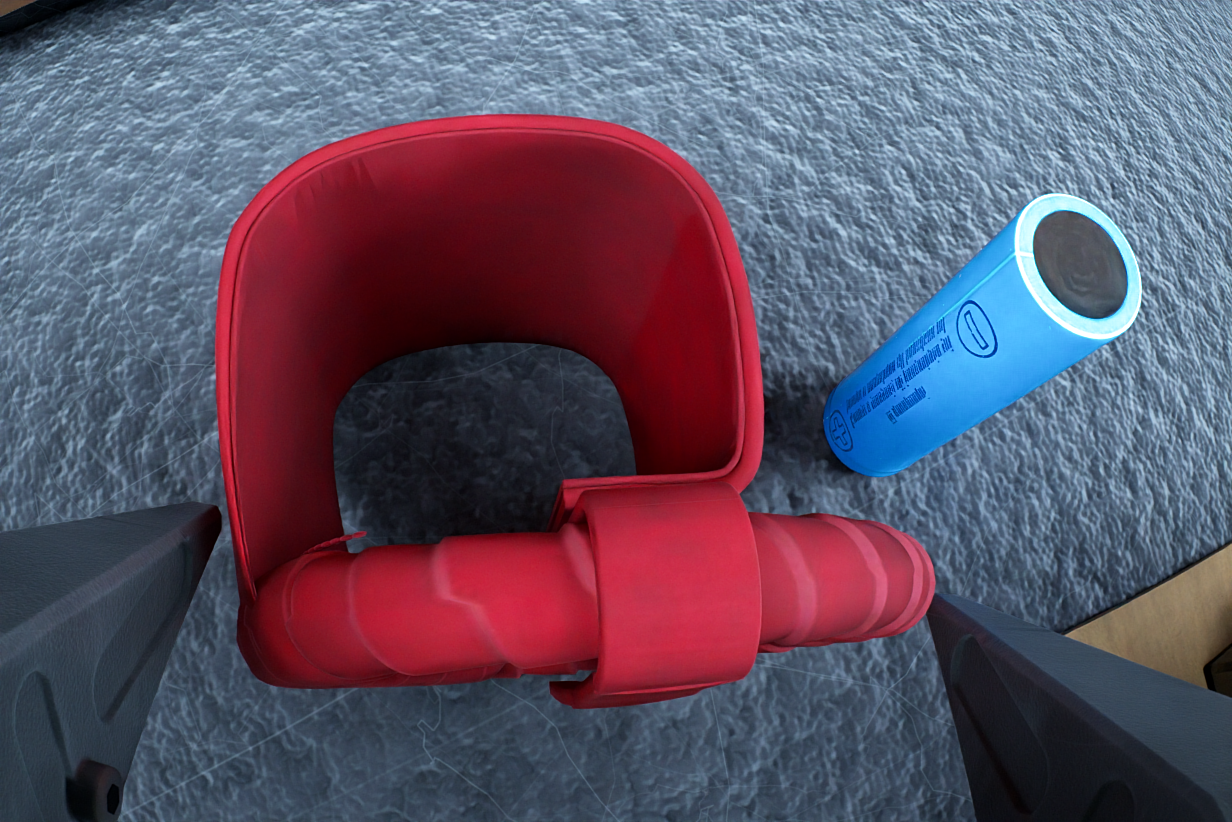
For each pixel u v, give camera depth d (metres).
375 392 0.157
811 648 0.154
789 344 0.169
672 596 0.070
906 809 0.147
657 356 0.133
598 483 0.090
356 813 0.137
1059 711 0.076
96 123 0.166
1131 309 0.099
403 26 0.180
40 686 0.059
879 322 0.173
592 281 0.135
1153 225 0.190
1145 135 0.199
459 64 0.178
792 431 0.164
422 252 0.124
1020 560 0.163
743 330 0.098
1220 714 0.069
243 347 0.095
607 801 0.143
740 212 0.176
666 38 0.186
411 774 0.140
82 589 0.067
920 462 0.166
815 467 0.163
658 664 0.071
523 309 0.148
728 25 0.189
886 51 0.193
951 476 0.166
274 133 0.169
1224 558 0.164
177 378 0.154
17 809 0.052
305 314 0.120
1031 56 0.200
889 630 0.092
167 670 0.140
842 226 0.178
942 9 0.200
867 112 0.187
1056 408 0.173
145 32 0.173
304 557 0.086
